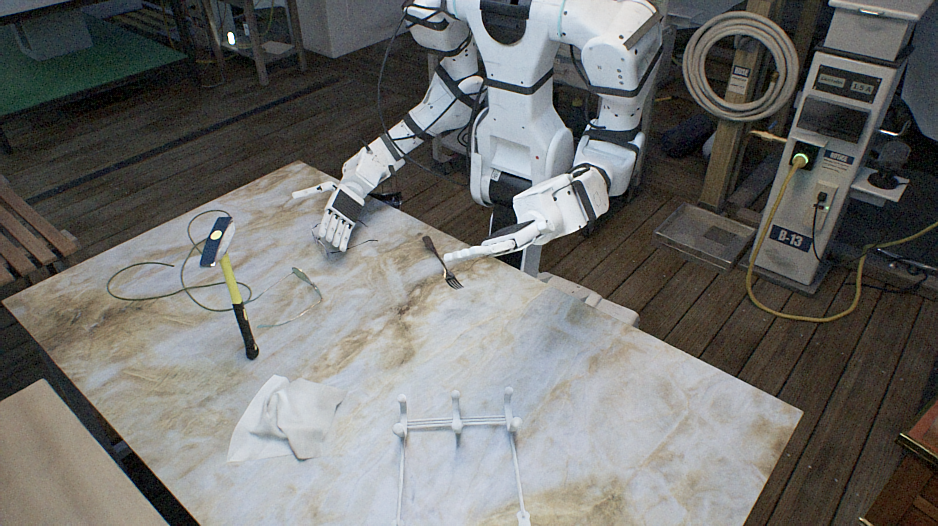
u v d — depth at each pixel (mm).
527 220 1071
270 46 4557
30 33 4085
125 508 826
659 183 3342
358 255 1558
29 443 907
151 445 1124
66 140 3790
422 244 1592
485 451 1110
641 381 1233
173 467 1088
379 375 1251
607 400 1197
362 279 1485
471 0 1270
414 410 1182
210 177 3427
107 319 1383
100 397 1211
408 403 1195
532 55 1263
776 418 1160
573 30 1179
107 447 1760
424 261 1537
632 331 1342
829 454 2022
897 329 2467
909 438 1154
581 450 1110
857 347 2393
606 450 1109
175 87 4406
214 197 3267
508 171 1503
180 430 1149
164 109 4122
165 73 4612
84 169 3509
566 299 1424
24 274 1721
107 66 4093
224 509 1026
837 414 2147
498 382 1234
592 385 1226
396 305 1413
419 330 1350
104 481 858
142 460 1104
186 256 1560
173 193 3301
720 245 2847
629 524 1000
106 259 1553
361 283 1474
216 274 1504
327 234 1471
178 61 4204
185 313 1397
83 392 1221
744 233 2918
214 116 4029
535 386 1225
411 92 4299
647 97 2842
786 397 2207
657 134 3783
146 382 1240
